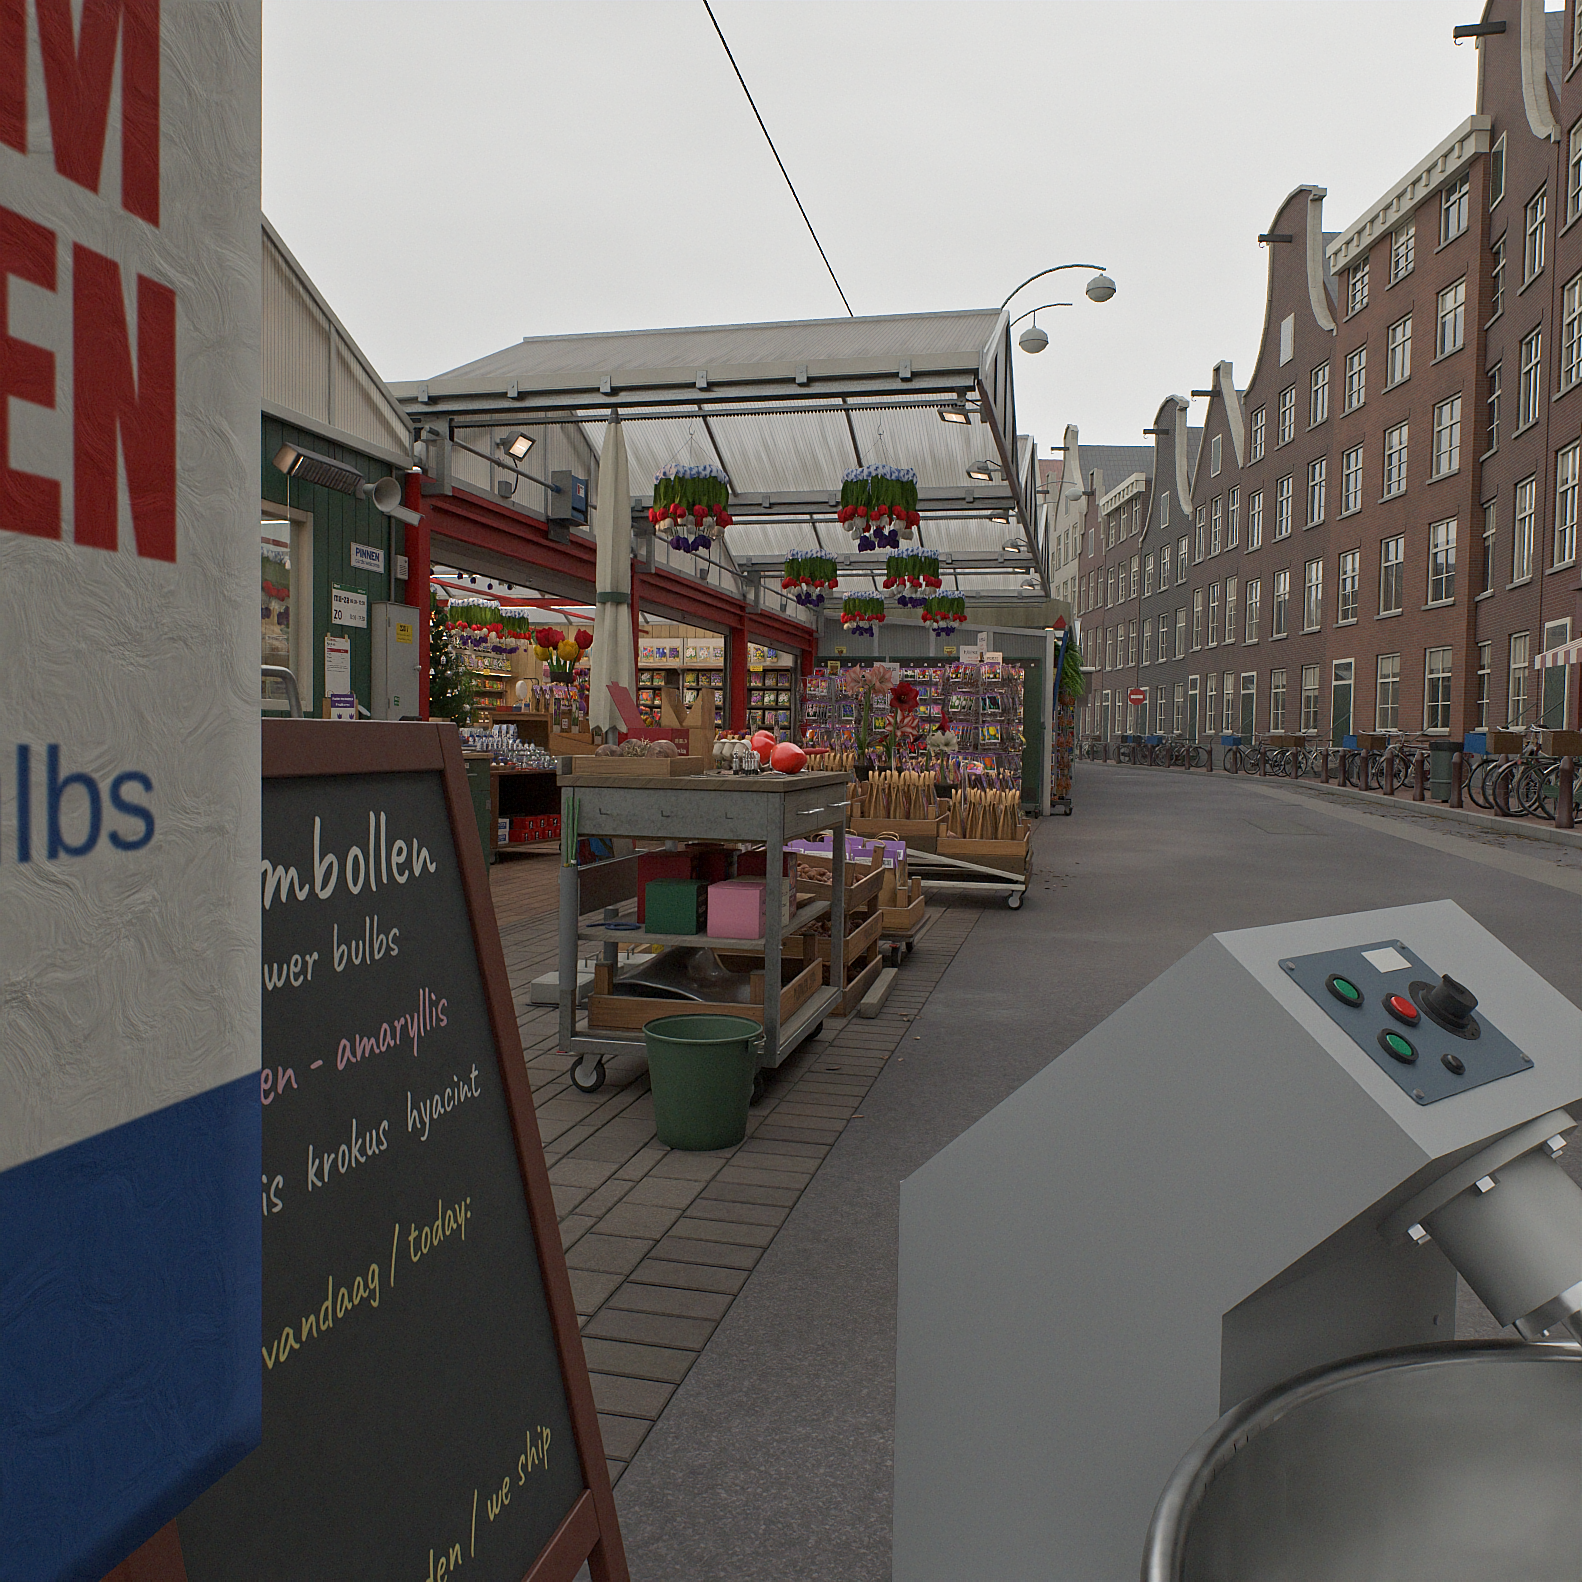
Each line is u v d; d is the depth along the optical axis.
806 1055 3.869
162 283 0.608
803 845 5.498
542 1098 3.371
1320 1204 0.796
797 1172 2.837
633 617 10.084
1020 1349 0.992
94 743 0.574
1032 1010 4.559
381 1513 0.976
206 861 0.648
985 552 12.643
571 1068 3.433
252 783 0.682
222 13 0.644
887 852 5.372
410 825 1.218
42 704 0.545
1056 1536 0.966
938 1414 1.064
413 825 1.223
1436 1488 0.860
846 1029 4.218
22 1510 0.545
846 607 14.491
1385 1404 0.847
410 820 1.220
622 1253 2.375
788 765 3.651
